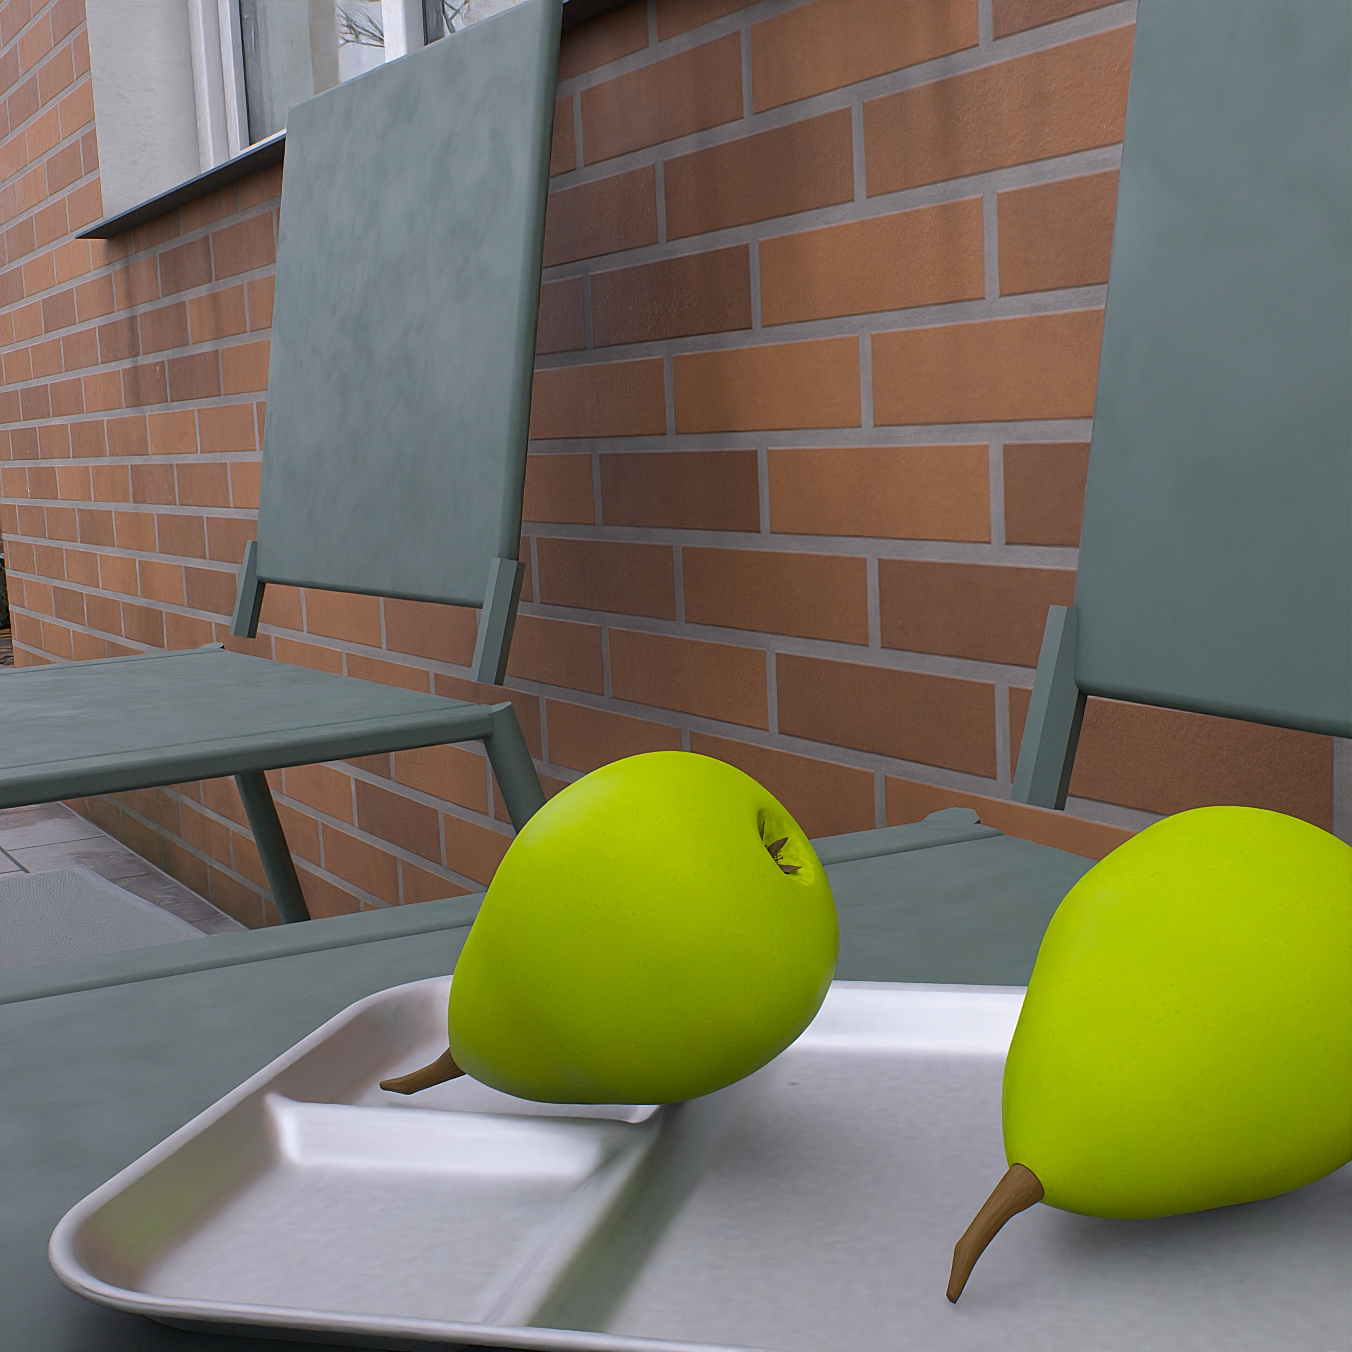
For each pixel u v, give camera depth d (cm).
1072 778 93.2
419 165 120.1
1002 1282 33.0
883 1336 31.2
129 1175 36.1
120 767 92.7
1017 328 93.1
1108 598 65.7
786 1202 36.8
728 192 114.5
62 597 290.0
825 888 39.2
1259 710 58.9
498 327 110.1
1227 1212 35.4
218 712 108.8
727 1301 32.8
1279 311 59.1
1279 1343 30.4
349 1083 43.5
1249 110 60.8
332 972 54.4
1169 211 64.0
